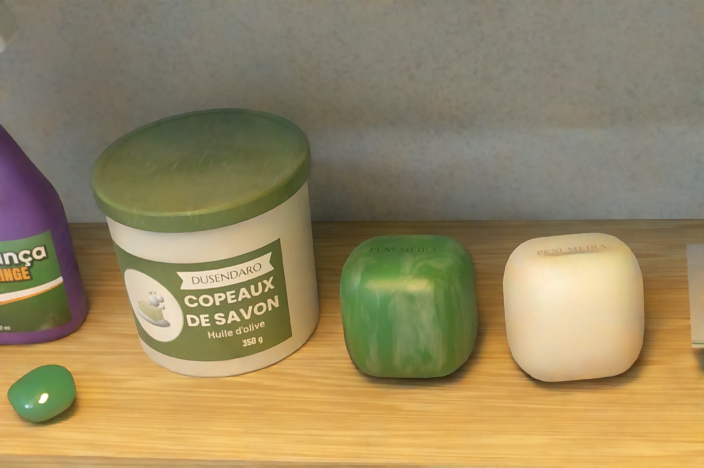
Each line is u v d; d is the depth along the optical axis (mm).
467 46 863
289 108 903
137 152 803
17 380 788
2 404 803
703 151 877
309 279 813
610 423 738
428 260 755
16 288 825
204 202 747
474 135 895
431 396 772
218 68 896
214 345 790
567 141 887
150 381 808
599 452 720
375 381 788
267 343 799
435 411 761
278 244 774
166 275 767
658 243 879
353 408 769
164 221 742
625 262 741
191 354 795
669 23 836
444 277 748
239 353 795
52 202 819
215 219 742
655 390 758
